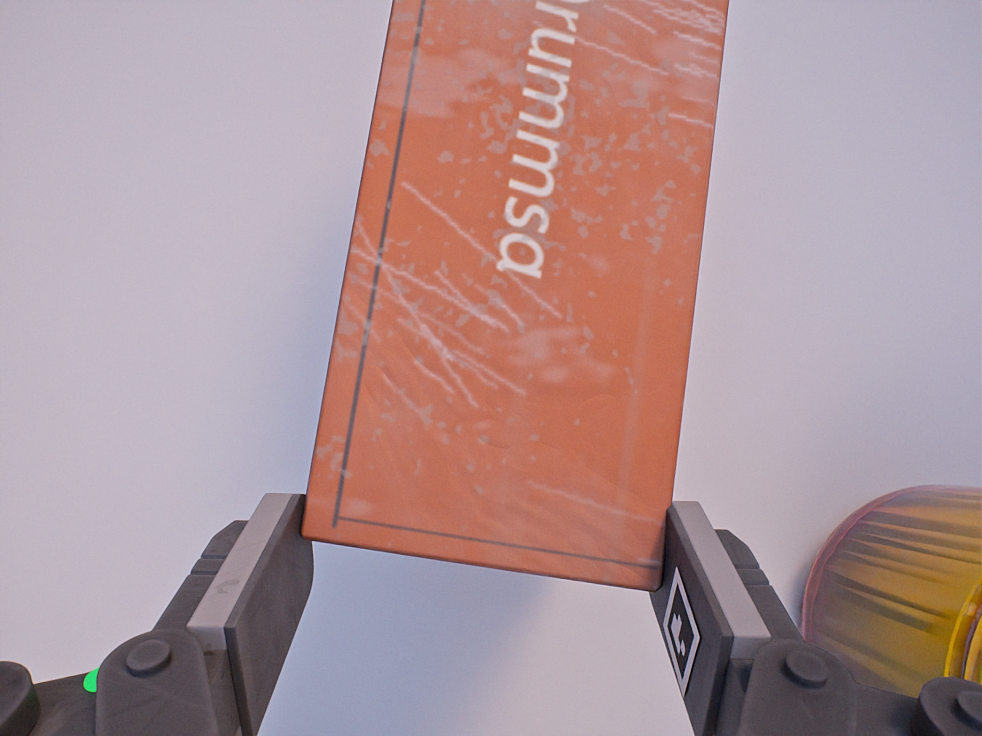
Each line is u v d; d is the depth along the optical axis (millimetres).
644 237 123
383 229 124
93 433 224
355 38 238
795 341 227
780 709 77
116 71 237
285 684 215
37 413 225
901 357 226
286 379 226
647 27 128
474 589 218
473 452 119
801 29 239
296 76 237
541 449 119
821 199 232
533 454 119
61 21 240
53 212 232
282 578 109
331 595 218
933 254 230
